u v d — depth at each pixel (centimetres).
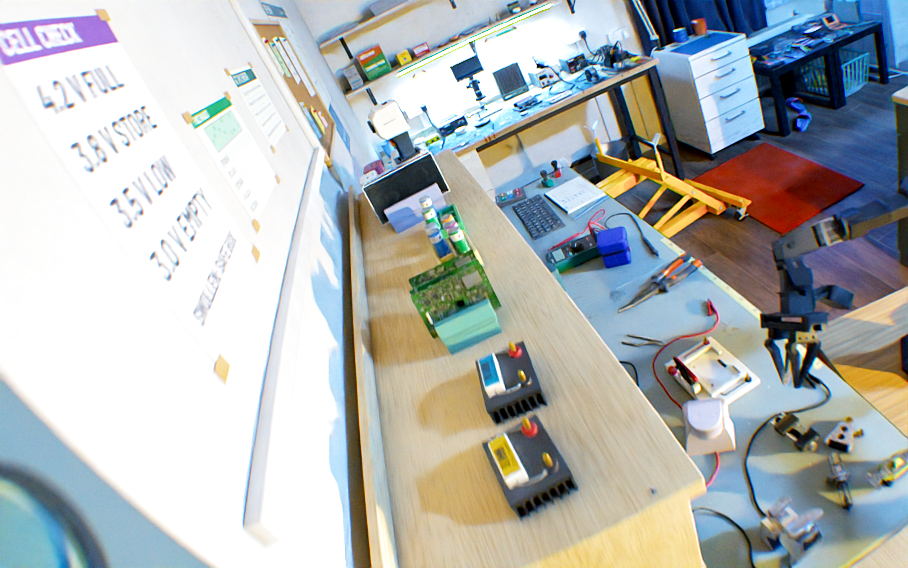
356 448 57.7
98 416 23.7
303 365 55.1
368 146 293.7
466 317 61.9
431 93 316.9
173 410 30.3
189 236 42.9
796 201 242.4
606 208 161.0
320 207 100.3
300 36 218.8
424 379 62.2
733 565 65.4
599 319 122.2
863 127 265.4
